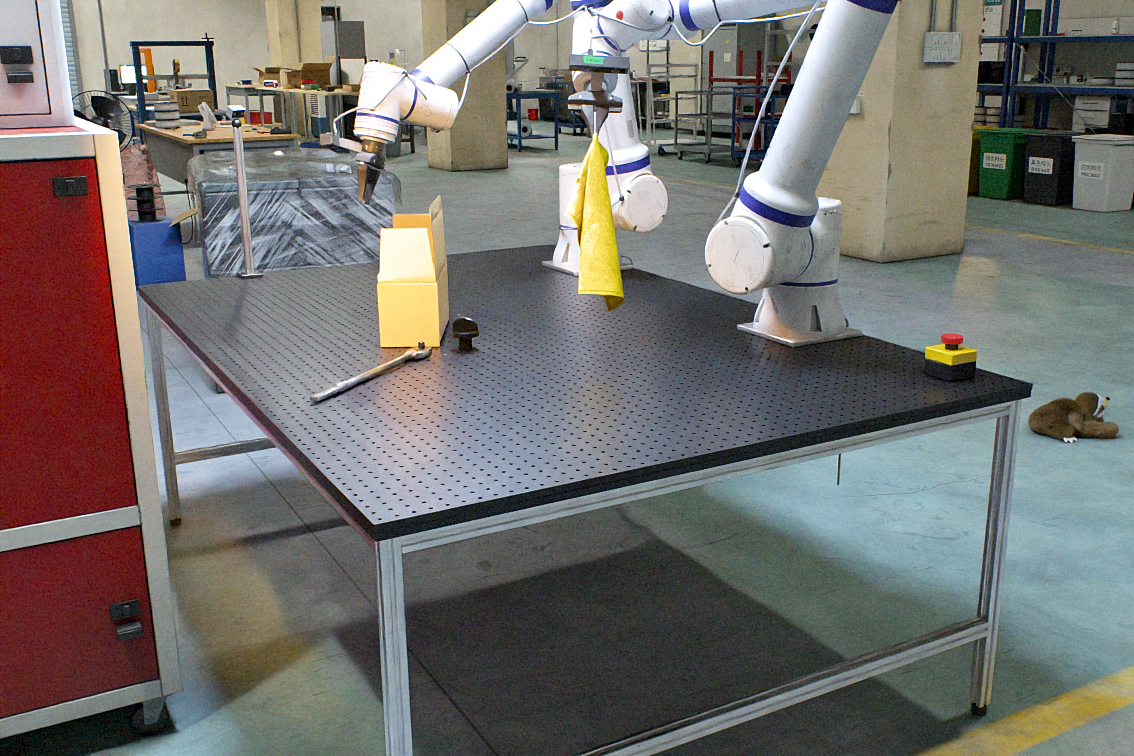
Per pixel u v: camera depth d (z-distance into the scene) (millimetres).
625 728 2290
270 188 4442
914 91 6967
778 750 2212
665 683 2451
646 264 7239
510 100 16704
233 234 4442
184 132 8618
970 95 7202
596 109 2405
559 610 2775
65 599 2119
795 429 1889
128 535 2147
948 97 7115
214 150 8042
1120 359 4937
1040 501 3408
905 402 2032
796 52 16663
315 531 3249
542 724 2306
